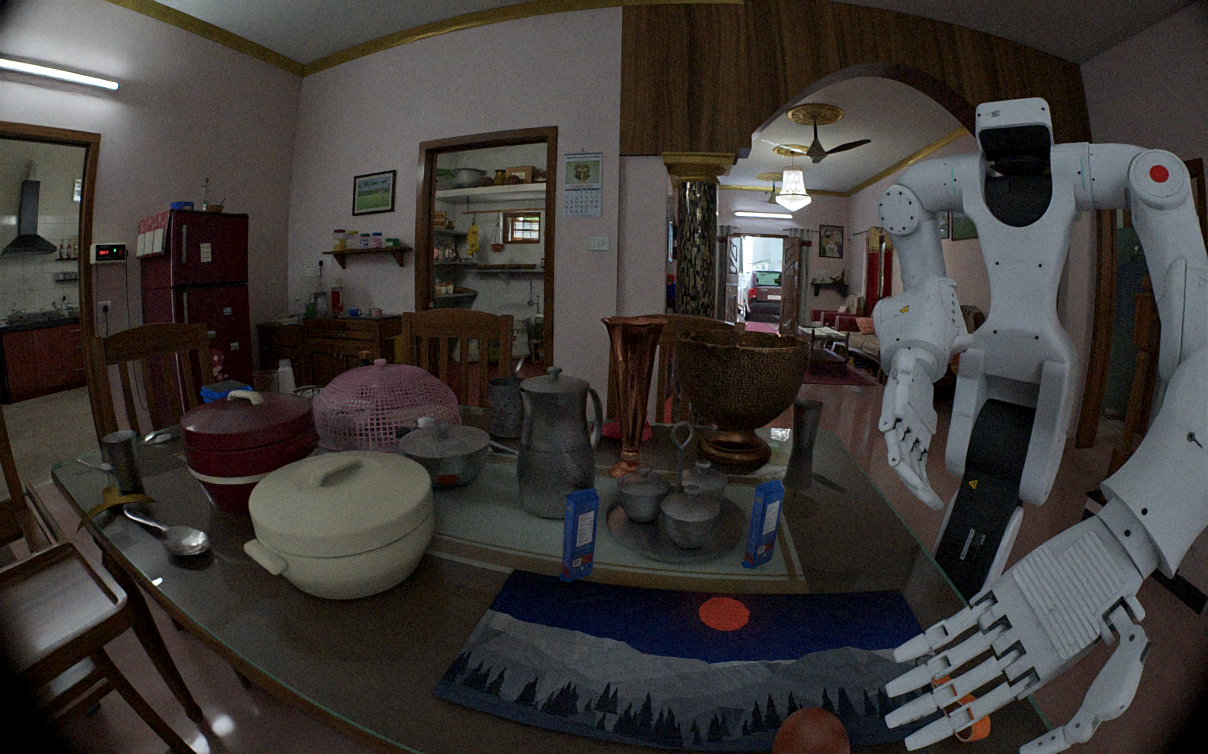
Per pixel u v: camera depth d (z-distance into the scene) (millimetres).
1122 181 324
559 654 357
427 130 2909
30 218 2061
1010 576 181
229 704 657
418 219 2989
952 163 575
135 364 1866
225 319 2154
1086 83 1894
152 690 557
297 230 3232
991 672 159
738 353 743
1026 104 426
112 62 1305
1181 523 90
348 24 2529
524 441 631
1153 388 2136
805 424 887
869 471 2415
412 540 429
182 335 1014
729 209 8881
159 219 1739
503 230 6132
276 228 3118
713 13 2467
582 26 2627
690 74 2556
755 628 388
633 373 736
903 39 2246
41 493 1042
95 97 1269
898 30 2242
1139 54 1267
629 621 409
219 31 2038
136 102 1588
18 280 2061
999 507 525
